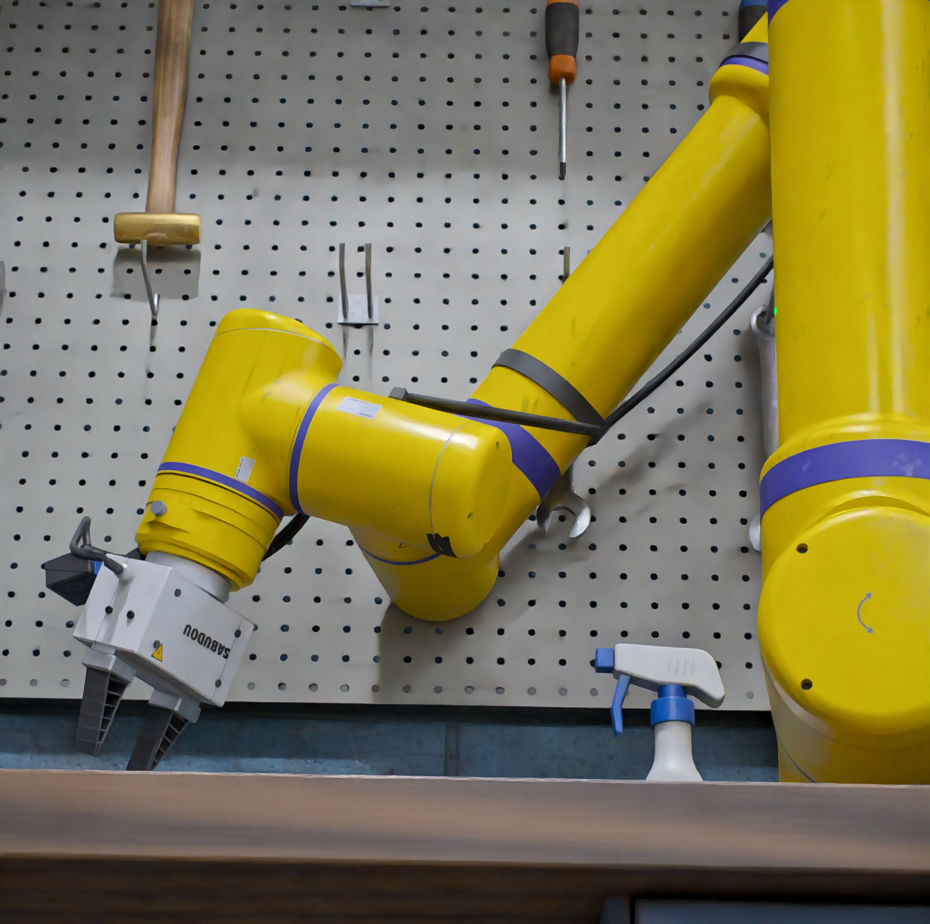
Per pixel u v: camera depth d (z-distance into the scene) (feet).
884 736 4.740
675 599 6.118
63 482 6.258
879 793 3.603
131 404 6.351
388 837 3.577
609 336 5.879
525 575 6.147
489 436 5.328
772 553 5.075
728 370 6.387
